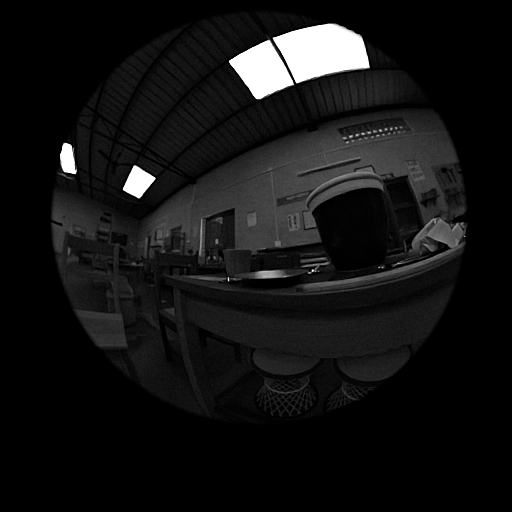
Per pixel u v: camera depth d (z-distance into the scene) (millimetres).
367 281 134
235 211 3024
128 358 182
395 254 329
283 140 2874
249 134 2908
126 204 5699
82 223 3907
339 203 285
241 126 2698
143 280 3364
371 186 251
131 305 900
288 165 2637
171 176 4159
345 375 194
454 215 702
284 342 182
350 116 2138
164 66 1142
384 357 189
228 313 253
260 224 2619
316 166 2325
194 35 752
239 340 222
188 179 4032
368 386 107
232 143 3140
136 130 2244
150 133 2463
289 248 2046
